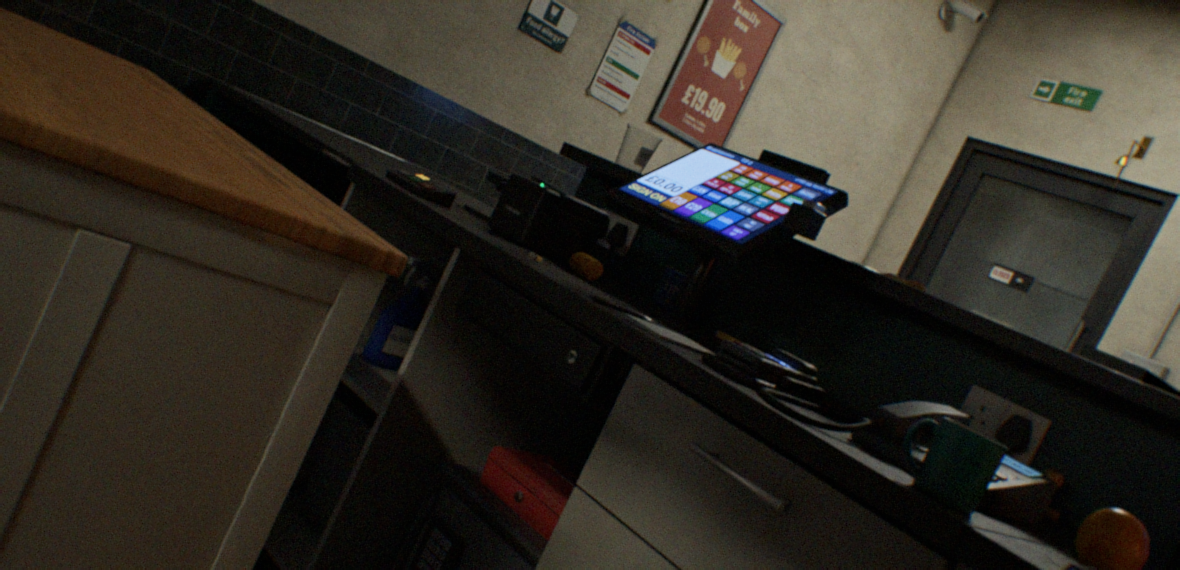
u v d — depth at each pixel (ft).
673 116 13.862
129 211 3.459
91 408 3.625
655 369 5.208
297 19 10.424
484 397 7.222
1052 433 5.883
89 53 6.326
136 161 3.381
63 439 3.610
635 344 5.340
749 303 7.520
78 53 5.995
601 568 5.118
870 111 16.358
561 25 12.302
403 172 7.767
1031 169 16.247
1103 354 5.588
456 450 7.241
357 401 8.129
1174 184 14.676
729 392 4.864
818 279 7.176
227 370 3.847
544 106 12.592
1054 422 5.891
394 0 10.963
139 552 3.902
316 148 8.403
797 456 4.534
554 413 7.689
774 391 5.172
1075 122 15.840
